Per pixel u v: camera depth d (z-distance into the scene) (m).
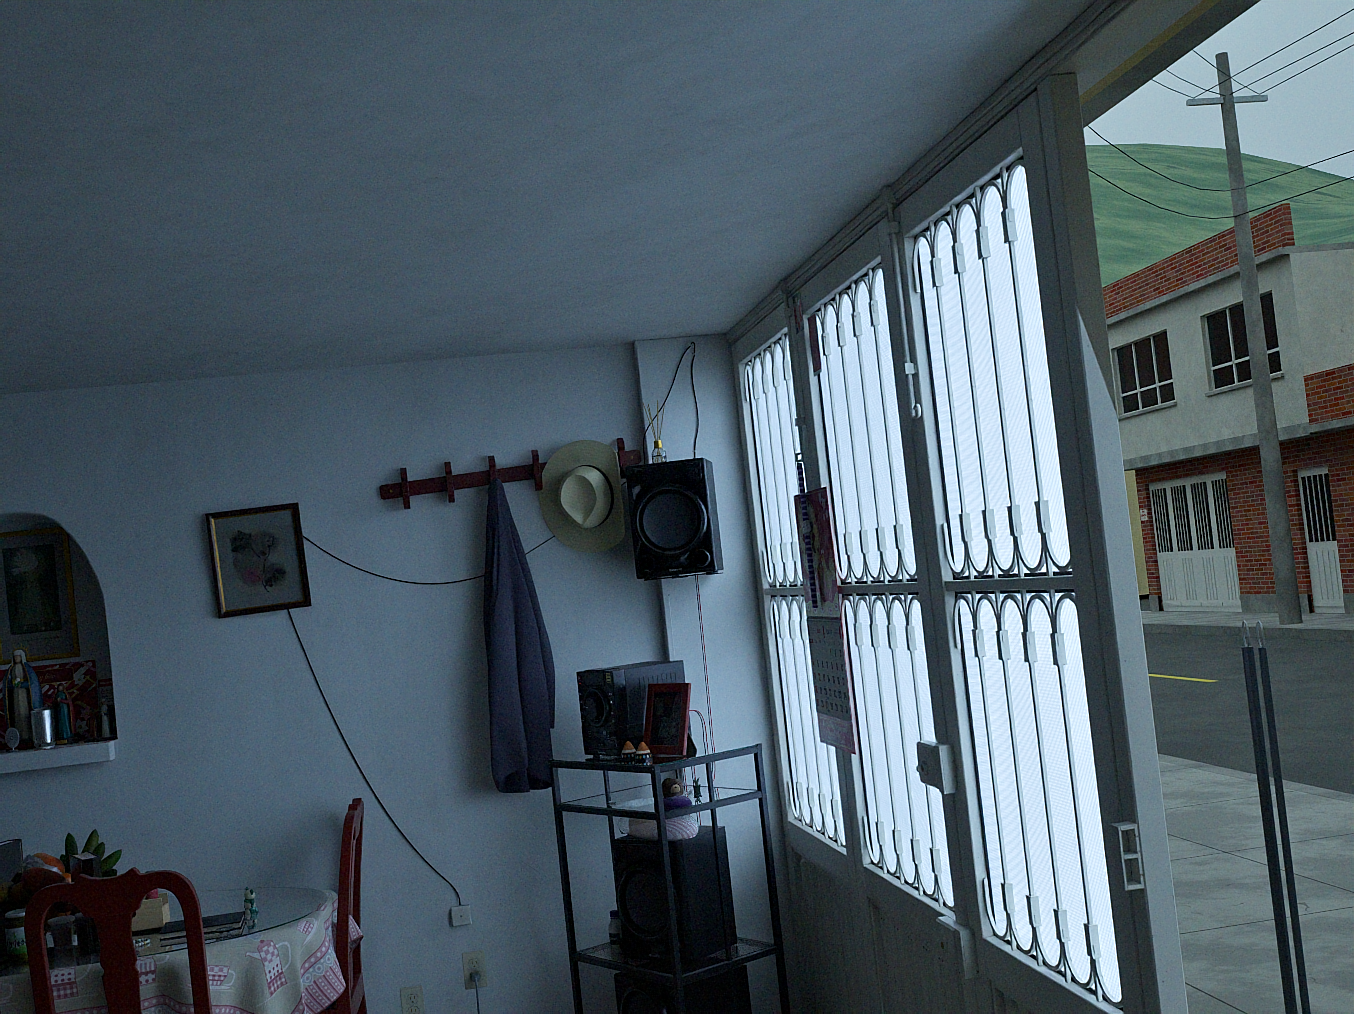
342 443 4.807
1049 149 2.447
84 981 3.715
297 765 4.730
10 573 4.798
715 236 3.517
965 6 2.189
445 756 4.805
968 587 3.028
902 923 3.714
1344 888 6.226
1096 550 2.423
